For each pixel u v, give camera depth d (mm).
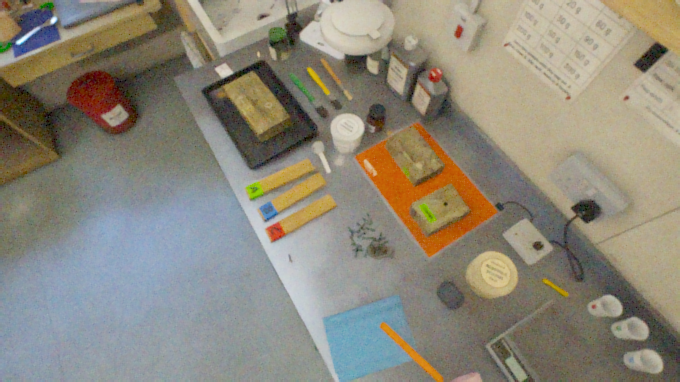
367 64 1211
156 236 1926
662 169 647
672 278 733
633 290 827
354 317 857
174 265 1852
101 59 2249
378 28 855
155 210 1996
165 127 2252
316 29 1303
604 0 474
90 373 1633
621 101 654
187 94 1206
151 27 1718
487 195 1006
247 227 1934
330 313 877
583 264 911
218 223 1950
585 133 751
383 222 979
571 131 779
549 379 775
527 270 909
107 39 1650
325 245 955
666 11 443
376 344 842
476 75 953
